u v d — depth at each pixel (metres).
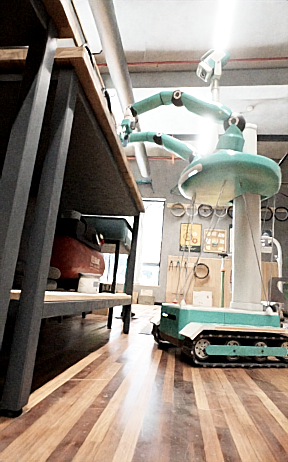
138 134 1.901
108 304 1.187
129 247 2.294
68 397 0.647
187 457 0.448
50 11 0.565
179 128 6.156
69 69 0.694
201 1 3.480
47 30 0.561
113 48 3.287
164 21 3.769
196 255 6.777
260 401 0.730
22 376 0.540
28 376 0.557
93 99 0.815
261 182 1.321
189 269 6.714
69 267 1.222
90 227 1.514
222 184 1.368
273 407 0.696
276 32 3.795
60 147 0.647
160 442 0.485
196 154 1.662
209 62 1.599
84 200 1.634
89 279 1.076
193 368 1.010
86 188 1.435
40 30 0.562
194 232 6.905
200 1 3.481
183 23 3.774
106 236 1.990
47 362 0.923
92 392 0.691
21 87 0.536
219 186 1.395
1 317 0.461
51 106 0.798
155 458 0.437
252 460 0.457
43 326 1.709
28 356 0.553
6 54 0.705
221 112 1.321
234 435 0.534
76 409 0.587
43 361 0.931
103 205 1.700
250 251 1.388
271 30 3.773
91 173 1.243
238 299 1.391
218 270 6.621
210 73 1.603
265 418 0.625
